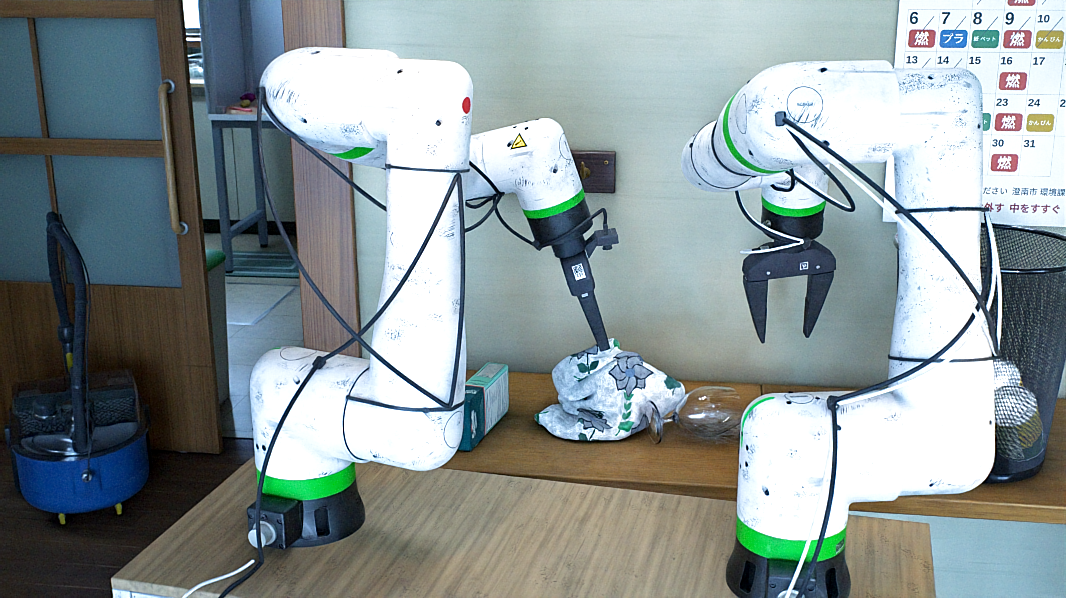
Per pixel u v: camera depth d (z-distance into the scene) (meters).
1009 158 2.072
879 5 2.040
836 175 2.134
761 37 2.085
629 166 2.185
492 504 1.743
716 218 2.189
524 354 2.323
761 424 1.434
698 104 2.134
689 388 2.226
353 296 2.324
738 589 1.497
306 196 2.279
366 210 2.286
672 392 2.011
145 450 3.731
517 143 1.873
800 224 1.920
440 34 2.167
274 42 6.513
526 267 2.271
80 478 3.535
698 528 1.671
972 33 2.026
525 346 2.318
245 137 6.874
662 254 2.224
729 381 2.277
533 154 1.864
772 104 1.409
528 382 2.260
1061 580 2.293
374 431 1.522
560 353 2.312
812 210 1.909
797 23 2.069
